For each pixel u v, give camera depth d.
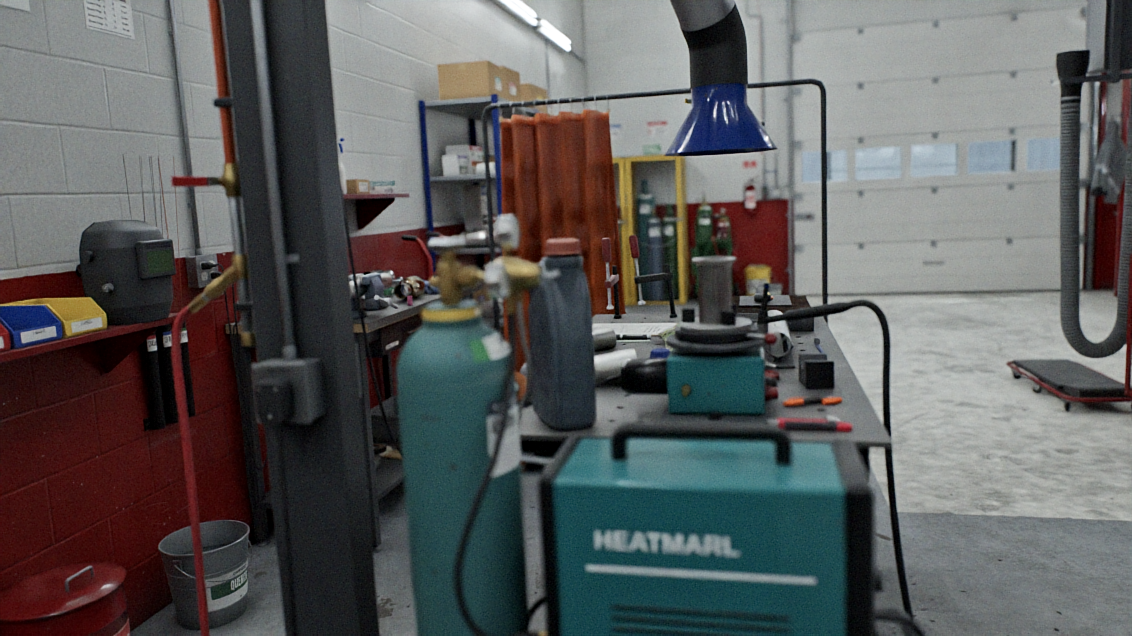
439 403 1.132
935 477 3.575
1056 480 3.469
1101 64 4.132
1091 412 4.421
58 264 2.345
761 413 1.523
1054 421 4.294
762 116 9.507
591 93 9.926
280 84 1.395
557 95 8.471
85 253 2.248
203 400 2.950
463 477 1.146
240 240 1.492
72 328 2.104
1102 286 8.938
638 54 9.733
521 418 1.622
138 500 2.631
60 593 2.011
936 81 8.978
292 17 1.373
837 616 1.033
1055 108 8.752
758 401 1.520
